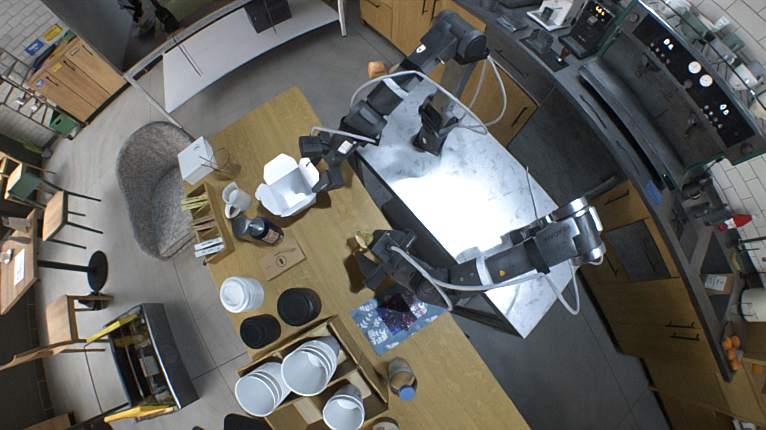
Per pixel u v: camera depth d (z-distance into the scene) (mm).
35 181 936
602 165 959
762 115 307
